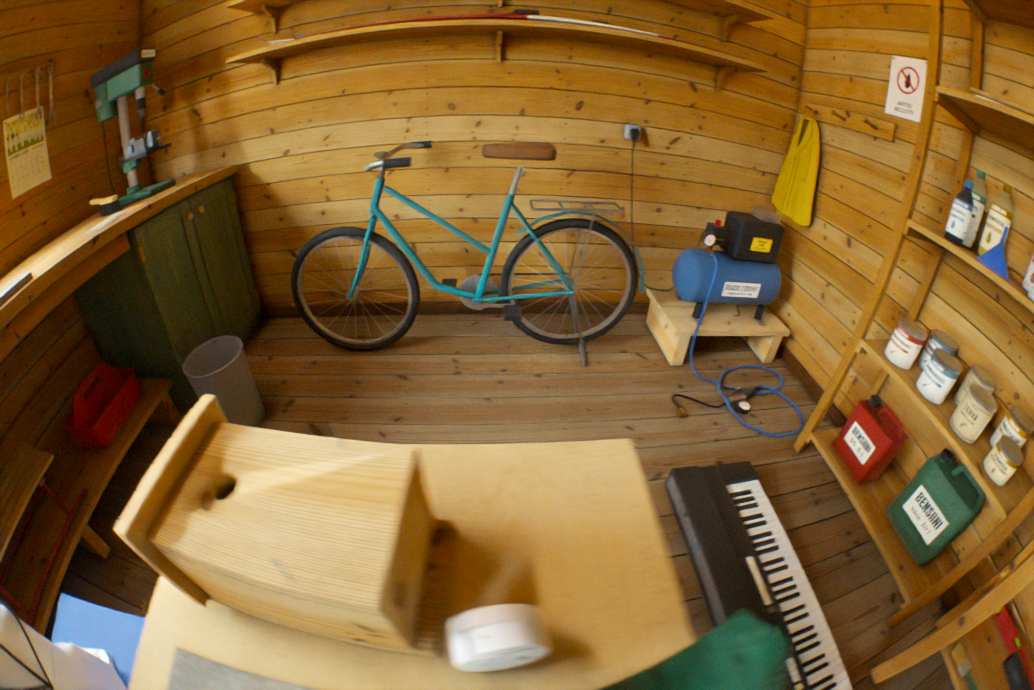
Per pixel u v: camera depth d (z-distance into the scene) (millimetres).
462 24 1117
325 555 245
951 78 641
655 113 1586
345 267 1884
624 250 1608
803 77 1439
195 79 1198
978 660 350
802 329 1739
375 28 1082
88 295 984
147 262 1002
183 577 249
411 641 285
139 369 1217
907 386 850
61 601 241
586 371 1748
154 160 1362
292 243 1774
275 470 299
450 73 1429
